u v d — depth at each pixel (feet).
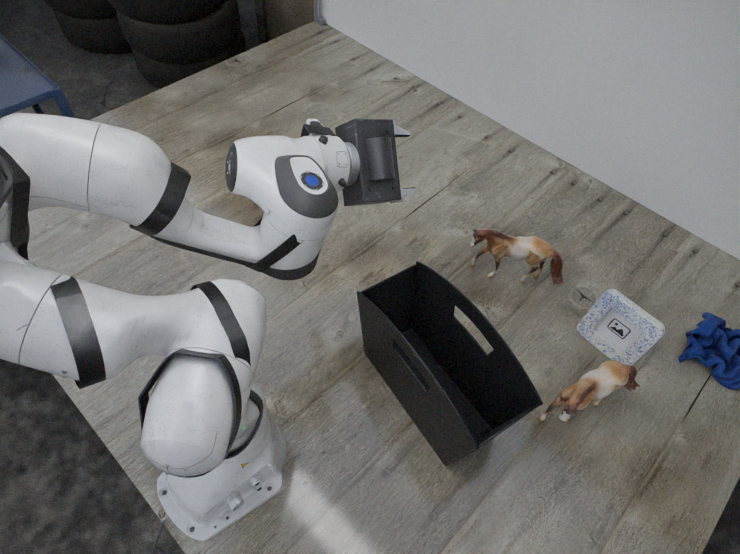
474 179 4.516
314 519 2.816
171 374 1.937
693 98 3.690
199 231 2.341
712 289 3.926
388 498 2.901
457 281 3.838
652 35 3.647
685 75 3.644
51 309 1.799
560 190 4.491
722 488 3.042
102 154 1.928
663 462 3.113
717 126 3.684
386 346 2.954
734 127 3.614
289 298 3.665
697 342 3.520
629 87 3.955
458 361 3.181
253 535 2.754
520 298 3.777
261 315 2.224
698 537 2.875
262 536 2.754
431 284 3.084
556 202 4.399
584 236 4.181
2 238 1.880
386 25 5.317
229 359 2.003
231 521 2.761
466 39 4.734
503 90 4.762
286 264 2.440
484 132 4.916
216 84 5.134
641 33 3.689
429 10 4.841
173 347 2.038
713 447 3.187
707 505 2.980
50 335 1.790
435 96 5.220
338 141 2.568
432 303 3.167
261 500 2.829
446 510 2.881
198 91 5.049
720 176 3.860
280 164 2.277
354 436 3.100
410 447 3.079
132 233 3.940
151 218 2.120
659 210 4.351
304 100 5.060
